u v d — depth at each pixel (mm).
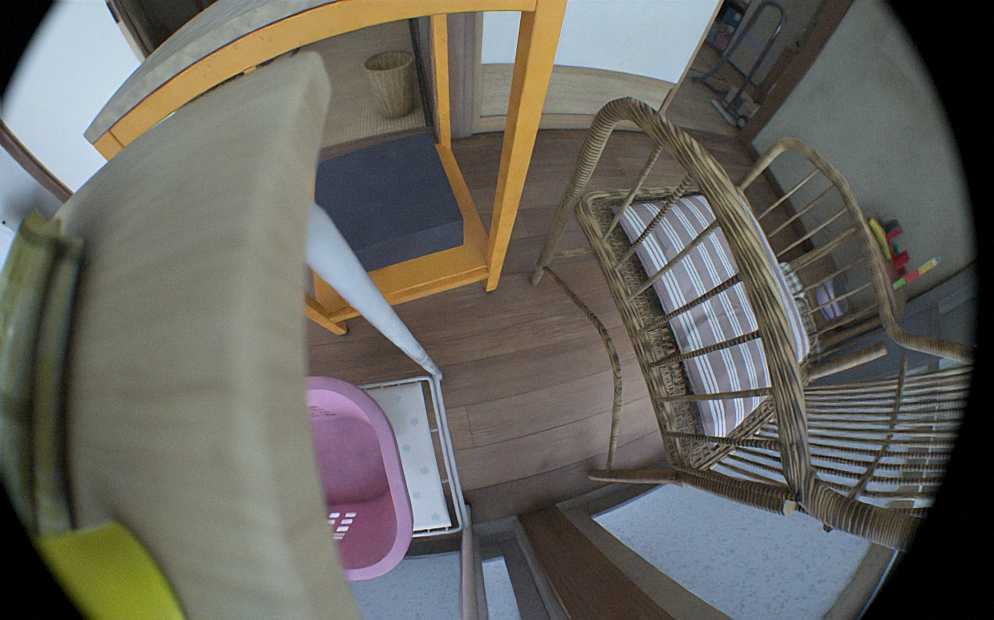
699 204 426
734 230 164
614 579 247
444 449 495
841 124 492
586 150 361
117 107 85
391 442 321
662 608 156
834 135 557
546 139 1016
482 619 244
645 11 552
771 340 144
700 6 484
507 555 469
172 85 108
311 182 54
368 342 723
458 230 595
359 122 1041
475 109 910
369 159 627
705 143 1123
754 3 1150
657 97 910
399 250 591
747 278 161
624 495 546
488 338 737
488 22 609
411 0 140
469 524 459
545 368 712
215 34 98
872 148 363
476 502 587
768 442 145
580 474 612
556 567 322
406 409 519
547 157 978
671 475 312
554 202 901
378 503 427
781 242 920
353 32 1481
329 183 600
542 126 1029
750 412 299
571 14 591
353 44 1383
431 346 725
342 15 133
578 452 633
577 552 350
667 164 1018
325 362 698
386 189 592
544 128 1041
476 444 641
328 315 607
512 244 838
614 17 589
